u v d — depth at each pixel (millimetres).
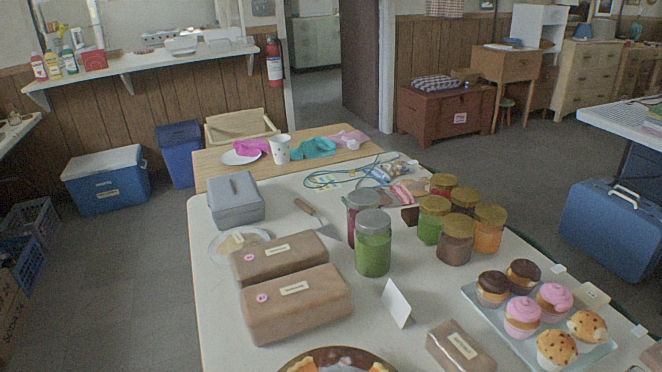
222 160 1336
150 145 2647
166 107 2568
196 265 812
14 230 1875
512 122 3630
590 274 1711
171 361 1398
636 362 536
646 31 4302
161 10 5186
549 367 532
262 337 605
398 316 651
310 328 643
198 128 2515
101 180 2297
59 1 4066
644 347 558
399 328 643
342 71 4026
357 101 3808
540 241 1963
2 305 1414
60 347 1438
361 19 3269
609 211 1665
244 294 637
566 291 602
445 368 554
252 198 922
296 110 4216
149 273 1866
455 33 3214
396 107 3349
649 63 4651
